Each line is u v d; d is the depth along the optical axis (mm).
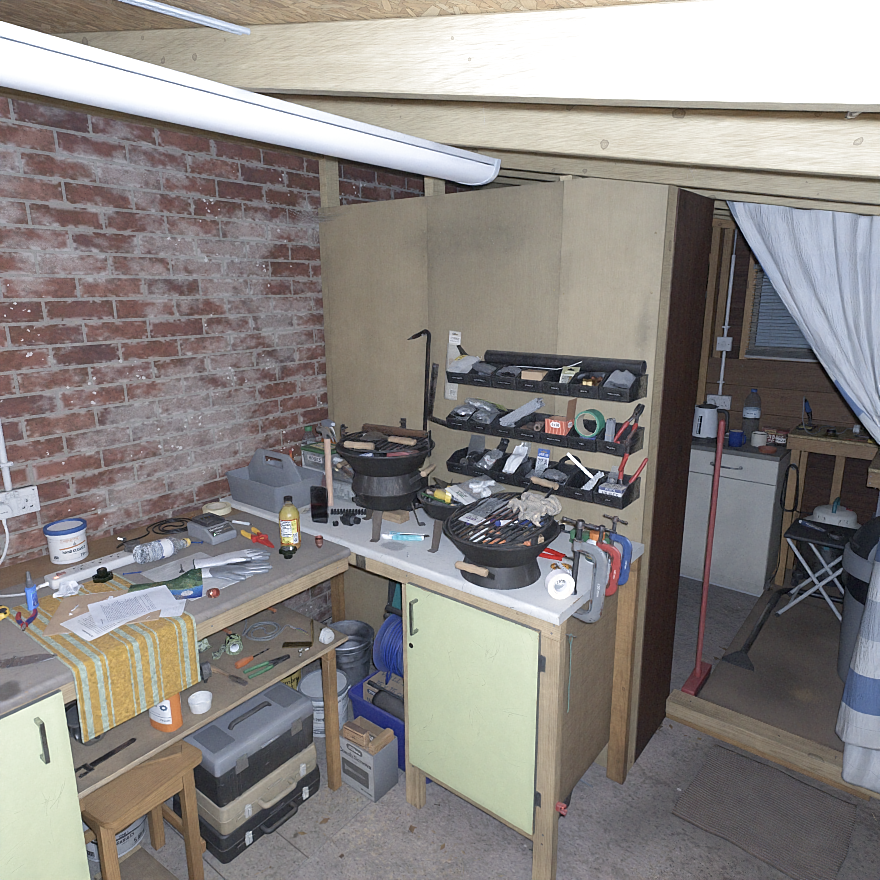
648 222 2009
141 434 2405
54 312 2118
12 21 1549
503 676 1917
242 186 2589
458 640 2005
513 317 2374
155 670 1702
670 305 2119
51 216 2072
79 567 2026
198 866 2014
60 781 1551
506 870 2079
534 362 2282
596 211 2104
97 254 2199
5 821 1467
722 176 1839
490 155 2284
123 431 2350
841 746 2491
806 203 2091
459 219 2439
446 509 2130
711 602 3801
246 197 2610
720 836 2195
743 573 3836
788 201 2121
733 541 3836
